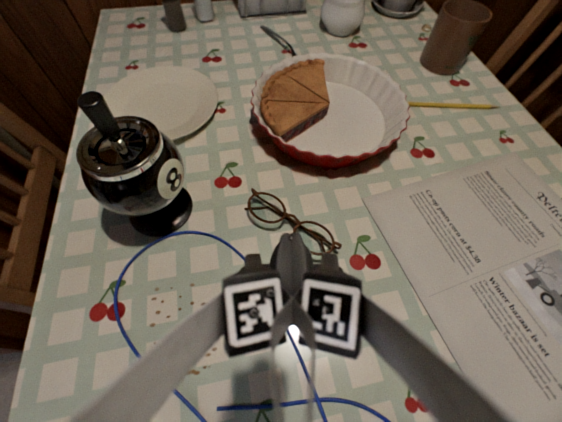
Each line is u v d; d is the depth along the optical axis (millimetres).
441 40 493
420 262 342
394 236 359
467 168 418
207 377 278
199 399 269
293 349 293
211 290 321
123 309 308
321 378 280
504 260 346
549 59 918
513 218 377
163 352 57
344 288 85
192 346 69
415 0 628
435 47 508
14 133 636
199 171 406
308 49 568
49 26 701
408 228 365
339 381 279
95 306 309
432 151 437
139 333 296
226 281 85
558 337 303
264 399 270
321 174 408
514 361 290
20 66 763
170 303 313
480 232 365
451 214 378
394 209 379
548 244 359
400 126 404
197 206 377
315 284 90
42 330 295
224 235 356
